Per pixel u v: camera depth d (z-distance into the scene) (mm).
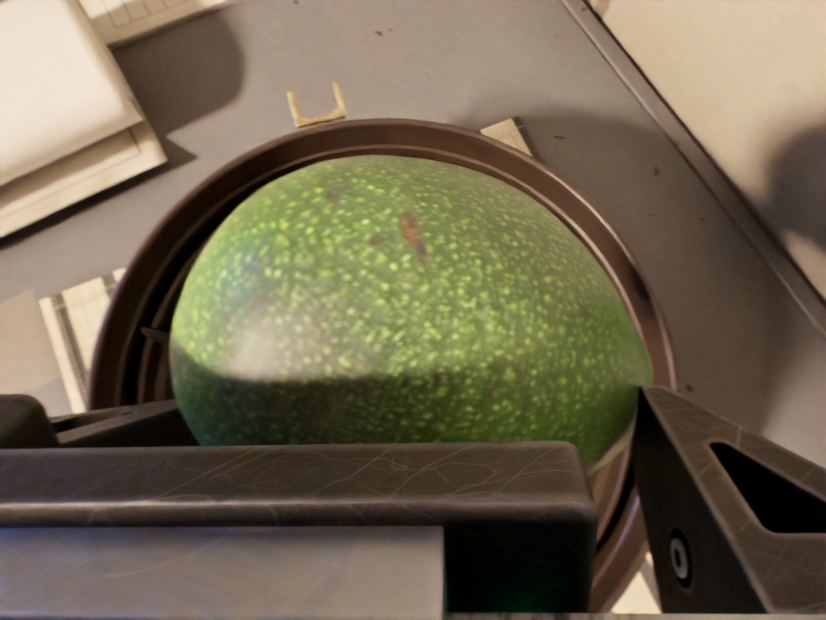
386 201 70
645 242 308
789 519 79
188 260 227
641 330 227
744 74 282
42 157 276
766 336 298
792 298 304
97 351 200
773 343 297
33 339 282
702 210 315
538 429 73
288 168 242
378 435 67
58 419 83
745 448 84
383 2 340
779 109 275
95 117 273
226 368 67
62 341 278
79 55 266
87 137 280
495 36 338
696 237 310
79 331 279
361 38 334
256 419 68
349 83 326
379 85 326
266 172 236
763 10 257
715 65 294
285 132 316
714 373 292
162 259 224
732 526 70
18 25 266
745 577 65
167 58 325
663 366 213
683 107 328
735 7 268
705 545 75
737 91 290
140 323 226
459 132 226
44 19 267
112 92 271
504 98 327
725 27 278
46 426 62
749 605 64
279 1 338
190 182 306
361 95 324
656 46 322
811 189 282
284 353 65
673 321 298
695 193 317
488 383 68
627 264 220
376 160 80
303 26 334
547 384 72
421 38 335
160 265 225
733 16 271
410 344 64
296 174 78
